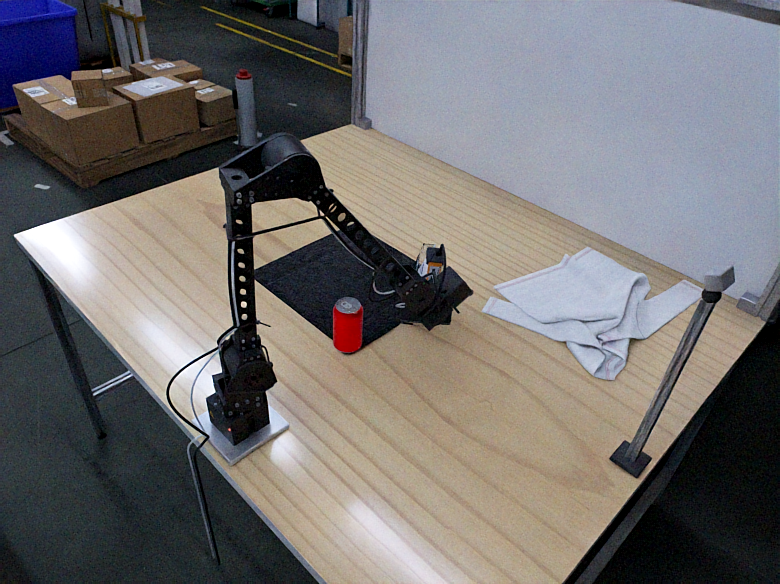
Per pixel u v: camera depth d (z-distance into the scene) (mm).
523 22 1737
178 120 3873
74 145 3432
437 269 1274
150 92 3709
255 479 1102
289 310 1482
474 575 985
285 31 6393
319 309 1485
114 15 4671
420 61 2067
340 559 993
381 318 1473
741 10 1349
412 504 1081
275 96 4918
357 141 2275
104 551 1864
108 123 3534
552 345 1438
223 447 1138
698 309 943
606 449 1204
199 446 1126
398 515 1063
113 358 2510
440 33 1960
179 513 1980
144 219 1764
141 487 2046
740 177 1495
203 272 1581
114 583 1789
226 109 4101
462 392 1302
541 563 1008
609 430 1243
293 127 4455
